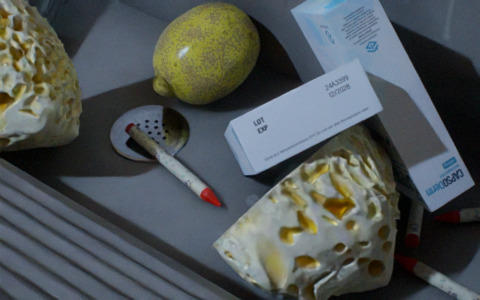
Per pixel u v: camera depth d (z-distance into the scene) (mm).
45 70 589
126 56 755
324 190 511
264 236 512
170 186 646
